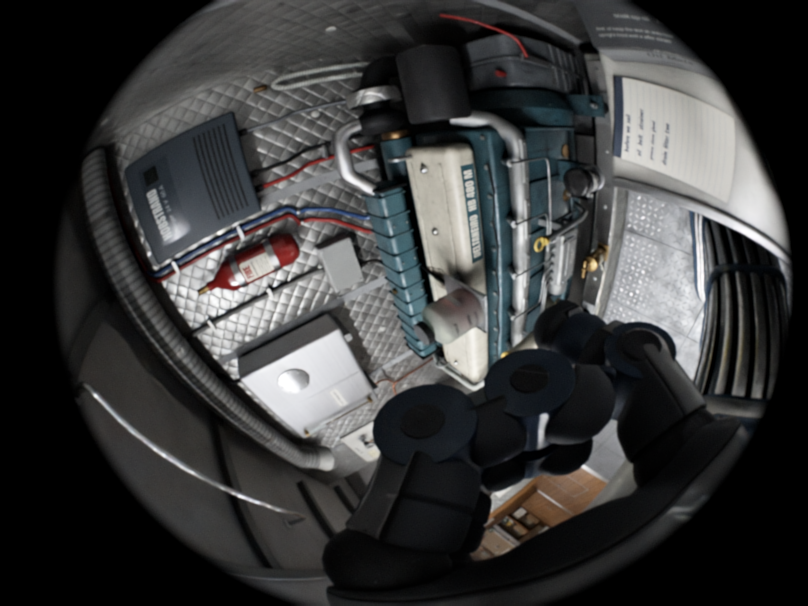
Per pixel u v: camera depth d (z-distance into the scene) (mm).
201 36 195
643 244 1013
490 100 694
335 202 1051
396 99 727
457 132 666
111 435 220
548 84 650
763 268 212
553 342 92
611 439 1654
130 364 521
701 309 816
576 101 704
